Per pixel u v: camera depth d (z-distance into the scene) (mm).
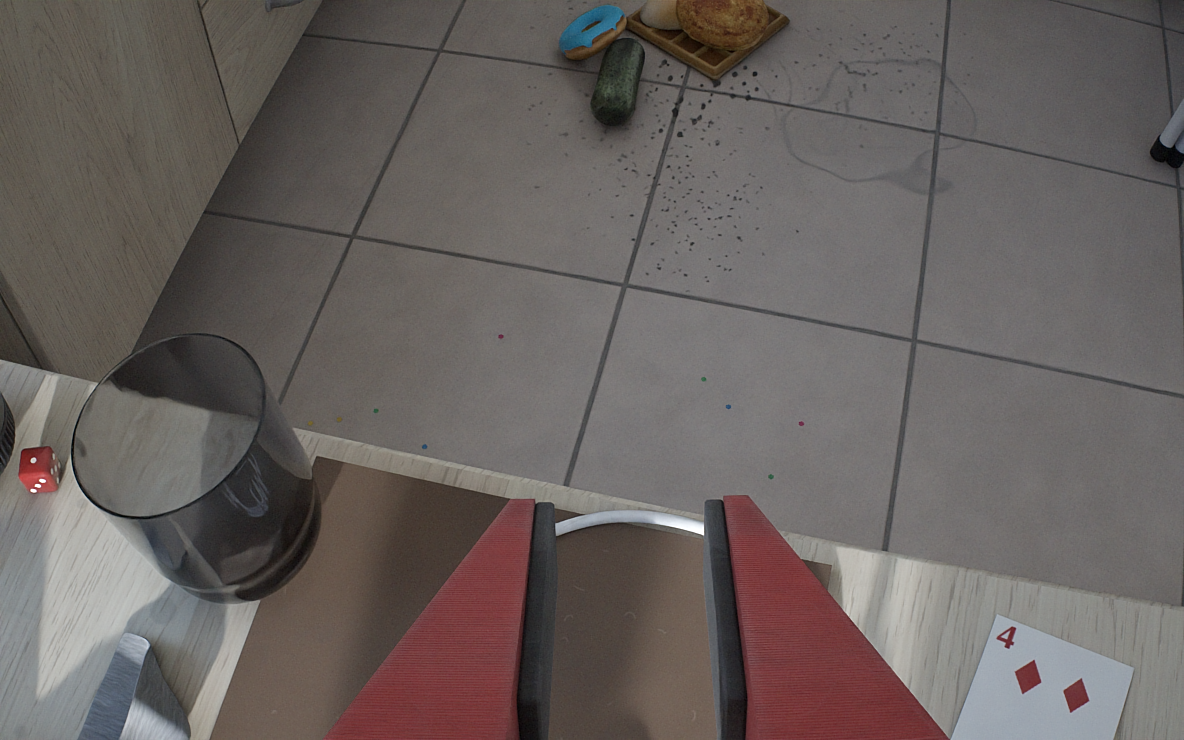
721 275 1545
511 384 1468
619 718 489
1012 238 1570
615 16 1692
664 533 531
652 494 1389
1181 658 496
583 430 1436
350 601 517
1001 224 1582
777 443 1419
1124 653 499
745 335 1497
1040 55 1755
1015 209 1596
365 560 527
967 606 514
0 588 525
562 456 1417
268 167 1661
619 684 496
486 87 1728
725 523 135
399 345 1501
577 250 1571
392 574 524
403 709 105
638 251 1567
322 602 517
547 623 124
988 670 497
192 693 500
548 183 1631
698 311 1517
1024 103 1701
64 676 503
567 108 1702
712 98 1707
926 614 512
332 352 1498
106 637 513
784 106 1697
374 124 1697
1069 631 505
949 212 1594
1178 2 1832
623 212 1602
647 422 1437
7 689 499
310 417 1451
